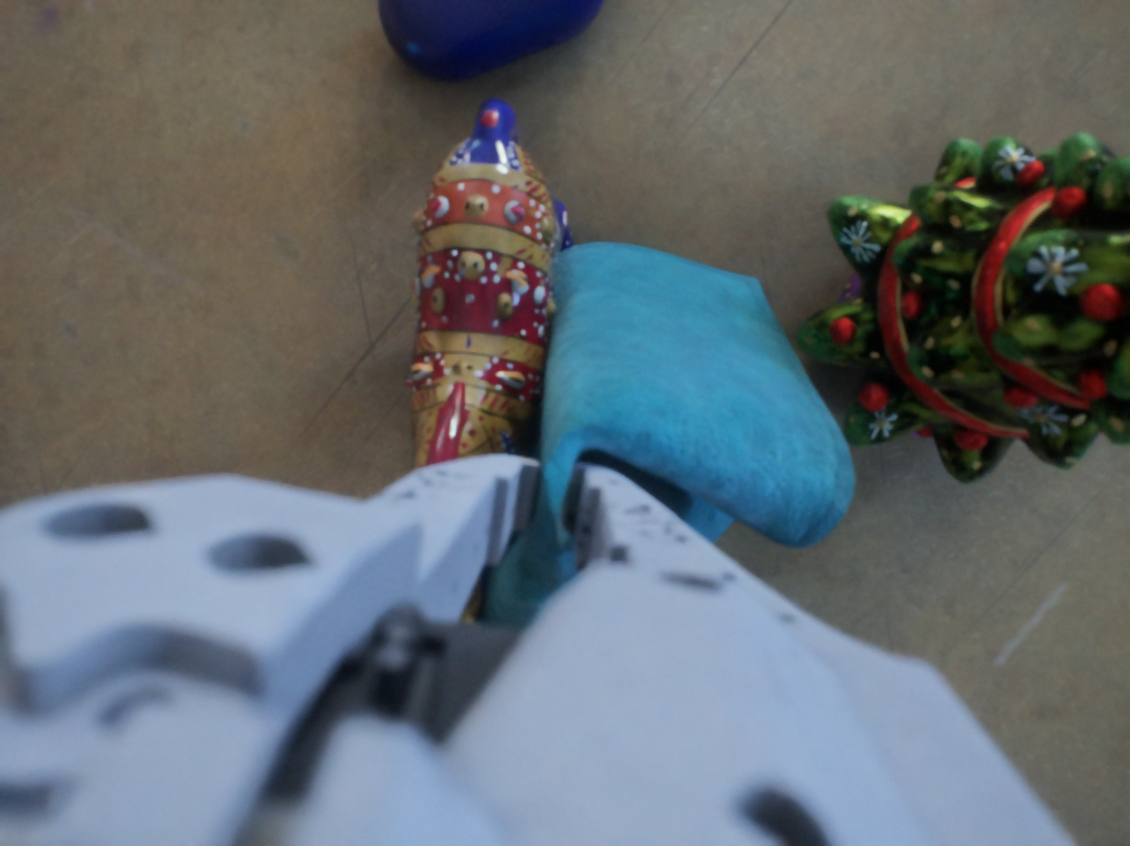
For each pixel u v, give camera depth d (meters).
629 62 0.220
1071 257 0.119
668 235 0.224
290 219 0.232
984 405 0.160
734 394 0.131
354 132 0.228
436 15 0.197
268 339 0.236
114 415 0.242
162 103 0.231
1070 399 0.140
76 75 0.232
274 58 0.227
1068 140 0.131
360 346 0.234
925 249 0.154
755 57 0.218
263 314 0.235
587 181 0.224
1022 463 0.223
